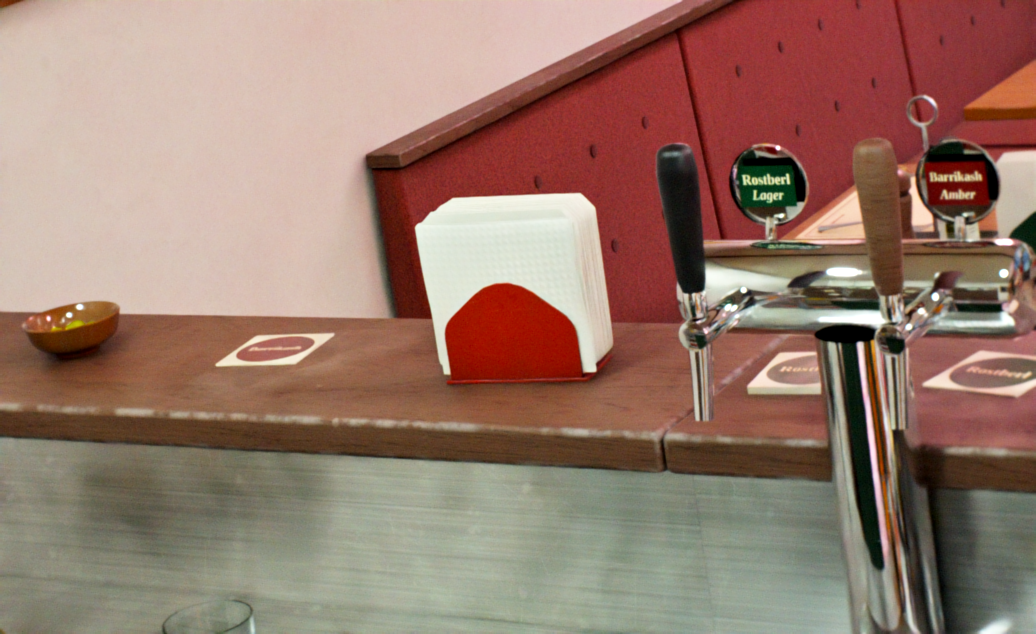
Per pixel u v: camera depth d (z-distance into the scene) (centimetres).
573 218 244.2
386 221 423.6
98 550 277.2
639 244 483.2
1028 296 205.2
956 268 204.9
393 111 431.3
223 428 256.2
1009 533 219.0
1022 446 211.6
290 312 406.3
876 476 213.2
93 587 277.7
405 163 419.4
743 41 525.9
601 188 473.5
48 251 358.6
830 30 560.4
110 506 274.4
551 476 242.7
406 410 247.2
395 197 421.3
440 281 250.8
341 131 418.5
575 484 241.5
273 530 263.1
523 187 451.4
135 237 374.5
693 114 506.2
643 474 237.1
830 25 560.6
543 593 247.0
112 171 370.3
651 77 492.8
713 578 236.2
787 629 233.5
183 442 259.5
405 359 263.8
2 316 308.2
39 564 282.6
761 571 233.2
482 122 439.5
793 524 230.1
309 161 410.9
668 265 491.7
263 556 264.8
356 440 247.5
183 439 259.4
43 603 275.5
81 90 364.8
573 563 244.2
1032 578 219.0
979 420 219.2
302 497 259.8
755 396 234.6
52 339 281.9
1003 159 384.9
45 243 358.1
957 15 619.6
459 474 248.4
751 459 224.6
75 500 277.0
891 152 195.0
